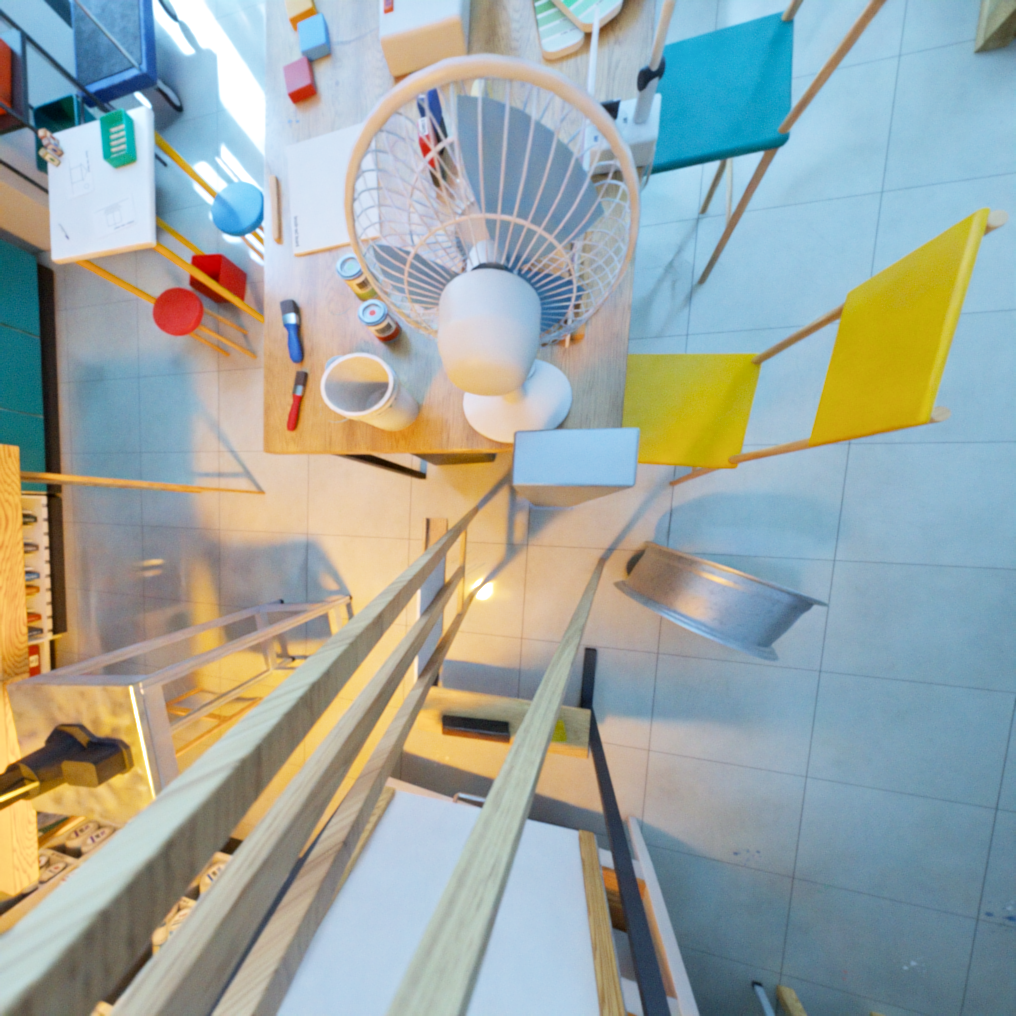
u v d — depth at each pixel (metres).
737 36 0.692
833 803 1.131
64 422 1.814
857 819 1.119
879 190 1.010
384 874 0.675
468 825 0.797
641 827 1.274
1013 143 0.940
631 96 0.485
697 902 1.246
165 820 0.100
